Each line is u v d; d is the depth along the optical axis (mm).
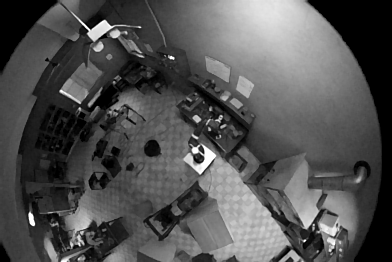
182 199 2100
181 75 1744
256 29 365
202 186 2651
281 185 966
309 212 707
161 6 525
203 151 1656
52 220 3420
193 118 2089
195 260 2280
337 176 382
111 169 3379
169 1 417
